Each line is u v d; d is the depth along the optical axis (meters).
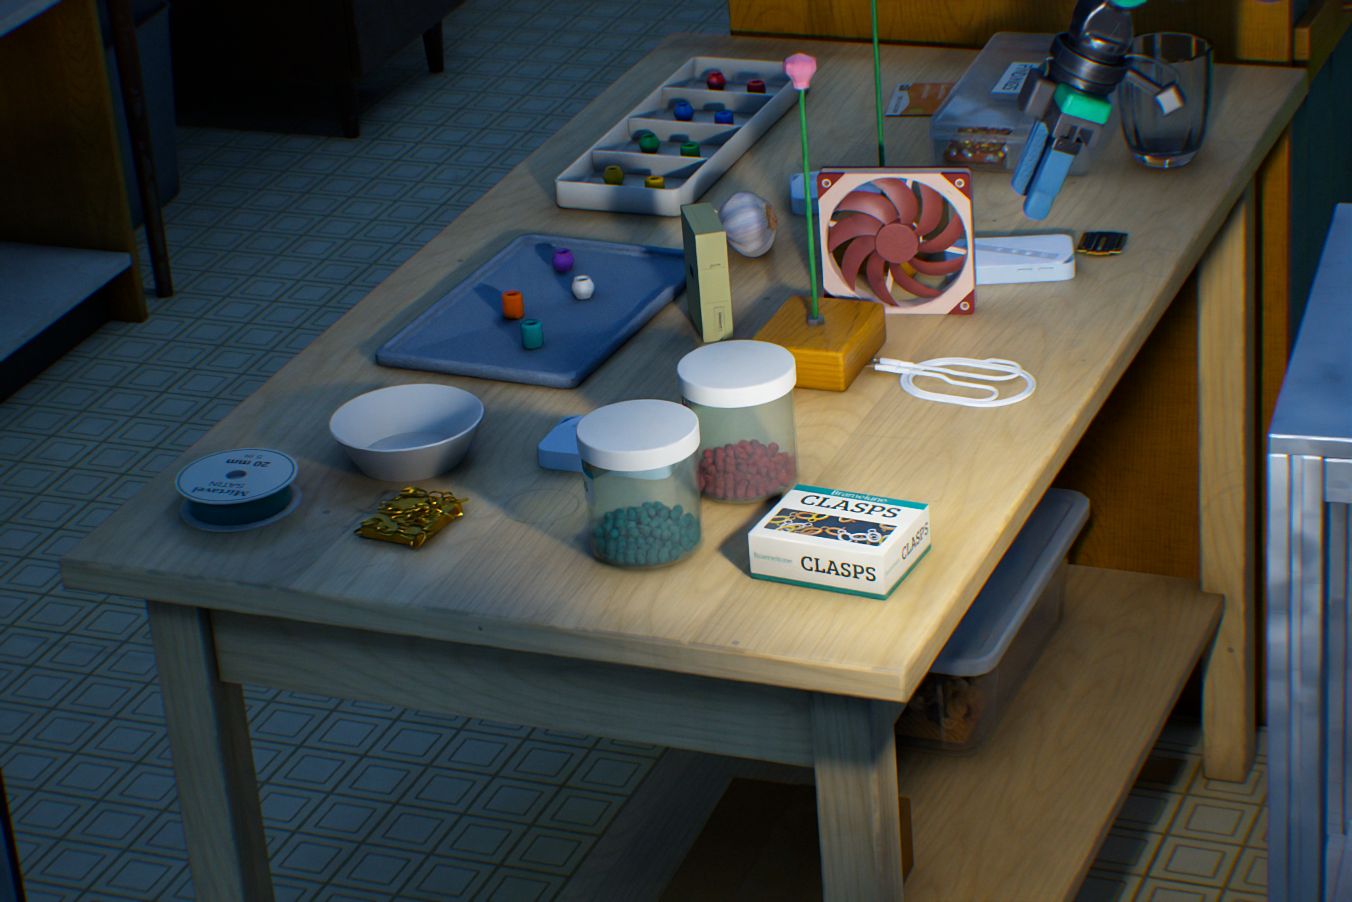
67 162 4.586
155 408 4.397
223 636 2.425
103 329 4.652
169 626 2.423
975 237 2.784
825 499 2.293
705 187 2.920
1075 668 3.163
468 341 2.660
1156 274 2.685
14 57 4.542
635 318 2.658
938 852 2.896
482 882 3.308
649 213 2.884
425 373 2.623
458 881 3.313
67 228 4.637
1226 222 3.094
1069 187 2.868
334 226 4.935
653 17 5.694
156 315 4.682
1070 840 2.897
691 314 2.681
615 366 2.606
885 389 2.529
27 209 4.649
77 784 3.541
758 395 2.329
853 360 2.537
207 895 2.529
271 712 3.646
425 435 2.510
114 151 4.548
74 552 2.389
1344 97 3.389
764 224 2.754
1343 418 2.422
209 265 4.835
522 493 2.417
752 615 2.225
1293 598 2.469
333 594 2.301
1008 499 2.348
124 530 2.414
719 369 2.356
